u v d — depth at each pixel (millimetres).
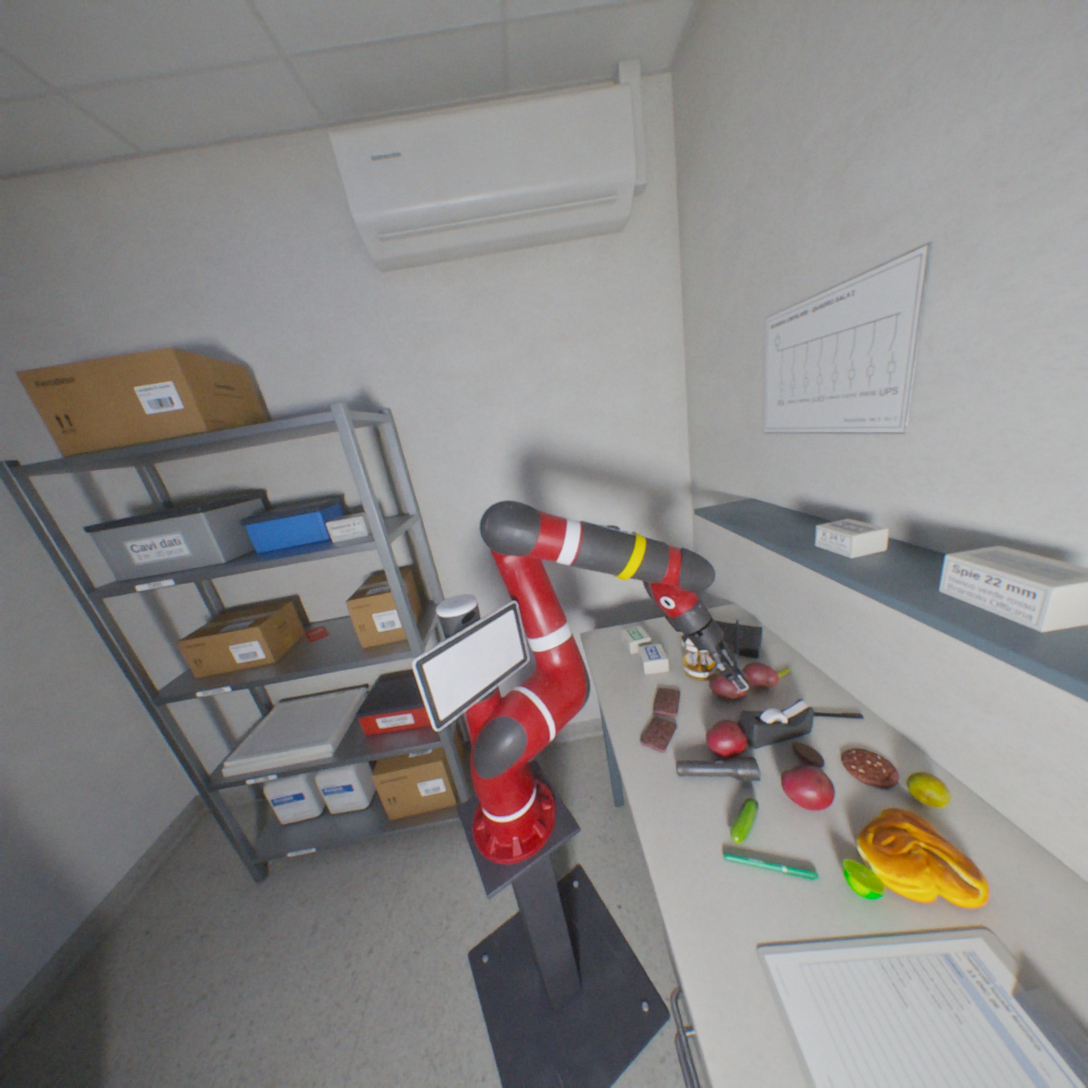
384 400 1476
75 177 1209
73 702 1571
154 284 1309
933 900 552
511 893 1414
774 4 807
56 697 1522
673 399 1555
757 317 1039
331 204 1278
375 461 1544
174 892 1629
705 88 1082
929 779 673
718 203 1118
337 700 1735
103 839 1587
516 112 1081
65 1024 1271
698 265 1286
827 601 971
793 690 990
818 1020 472
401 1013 1161
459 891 1449
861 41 650
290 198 1265
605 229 1322
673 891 625
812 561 723
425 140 1087
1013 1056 425
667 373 1522
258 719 1879
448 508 1625
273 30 927
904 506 724
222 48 946
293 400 1452
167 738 1357
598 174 1147
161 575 1241
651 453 1617
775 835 678
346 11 914
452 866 1539
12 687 1406
